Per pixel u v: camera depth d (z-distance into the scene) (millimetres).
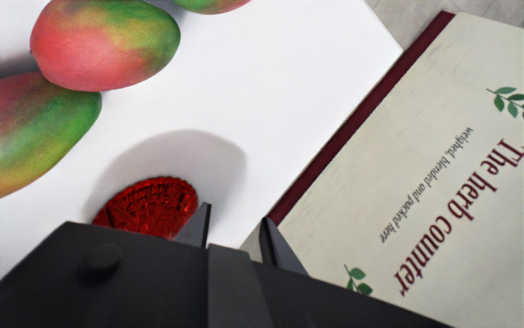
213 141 384
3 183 219
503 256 981
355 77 455
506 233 1003
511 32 1350
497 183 1078
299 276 60
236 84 371
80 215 341
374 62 462
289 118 426
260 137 415
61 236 55
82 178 328
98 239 56
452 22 1569
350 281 1191
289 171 461
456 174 1162
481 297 966
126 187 354
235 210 439
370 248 1205
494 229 1022
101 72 218
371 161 1400
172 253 56
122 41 219
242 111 388
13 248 323
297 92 417
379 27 443
